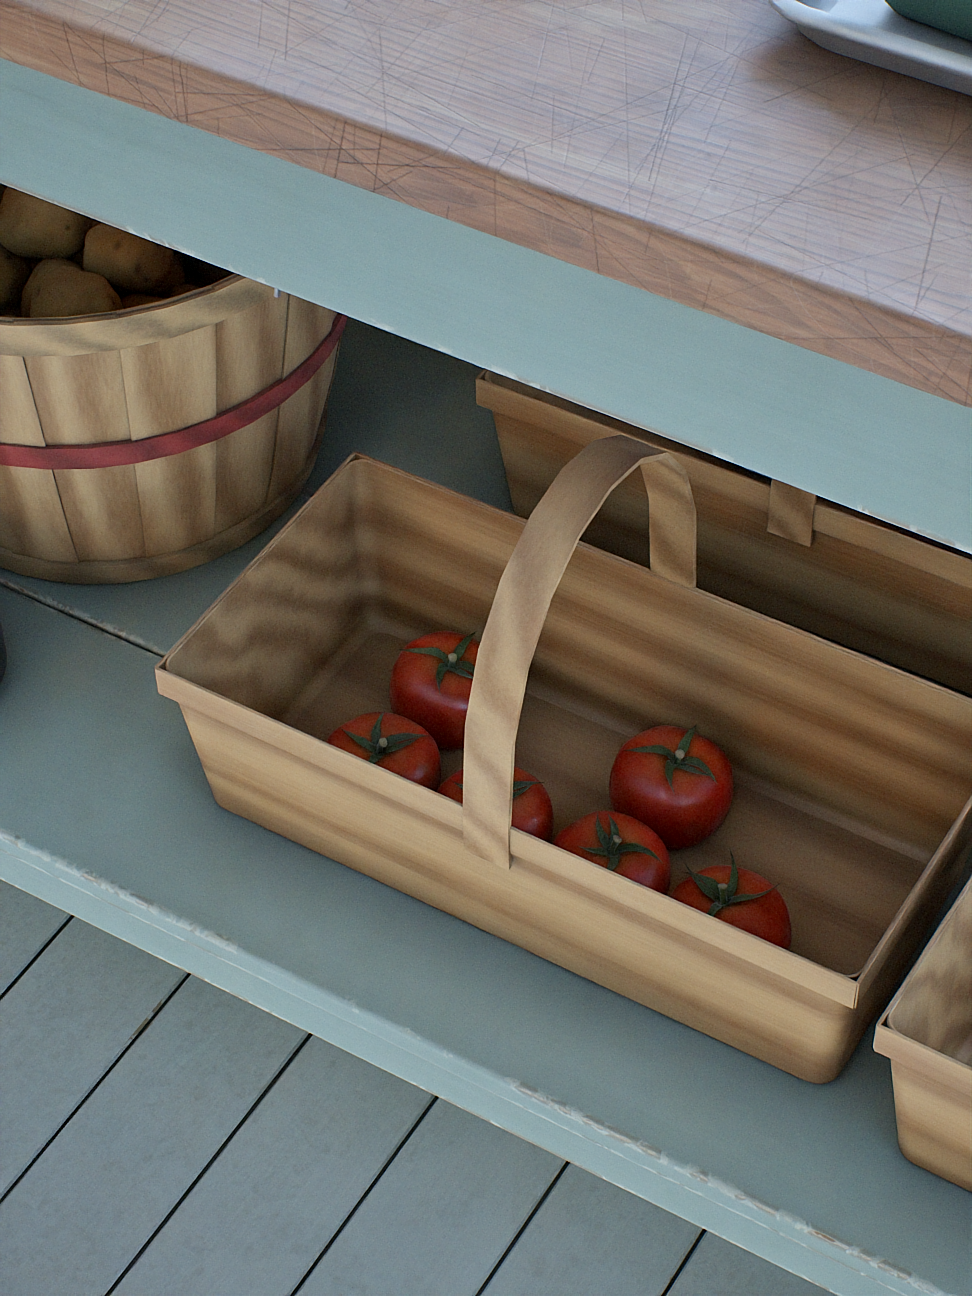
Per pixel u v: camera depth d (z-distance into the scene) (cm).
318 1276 156.8
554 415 157.0
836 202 94.0
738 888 140.8
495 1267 157.5
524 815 144.7
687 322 99.2
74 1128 163.9
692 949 134.8
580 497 130.1
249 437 157.3
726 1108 138.0
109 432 151.4
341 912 146.8
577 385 104.4
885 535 149.7
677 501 141.7
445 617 158.0
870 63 99.2
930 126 96.9
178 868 149.1
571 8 102.2
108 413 150.0
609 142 96.5
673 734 147.8
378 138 97.5
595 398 104.3
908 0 99.5
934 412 95.7
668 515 143.3
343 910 146.9
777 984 132.8
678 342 100.1
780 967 131.0
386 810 141.2
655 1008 141.3
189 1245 158.4
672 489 140.8
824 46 99.5
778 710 148.3
